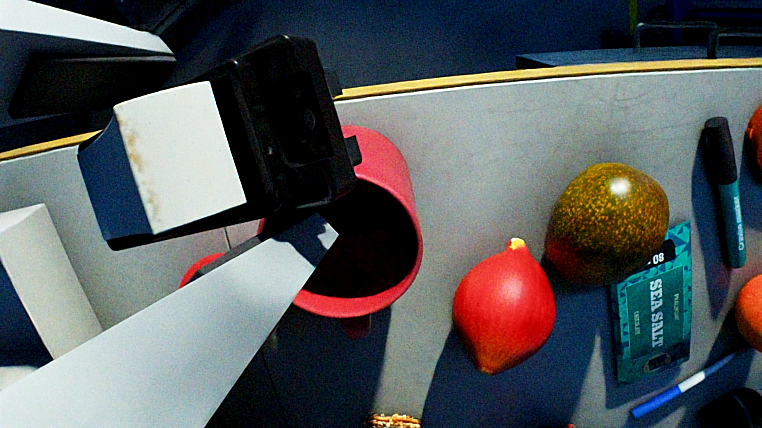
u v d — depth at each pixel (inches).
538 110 11.60
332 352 14.44
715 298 13.94
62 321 12.33
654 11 41.60
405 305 13.77
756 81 11.14
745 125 11.65
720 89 11.28
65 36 2.27
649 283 13.07
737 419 14.25
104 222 3.00
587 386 15.22
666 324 13.69
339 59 45.11
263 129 2.40
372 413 15.51
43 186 12.32
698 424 16.49
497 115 11.66
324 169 2.38
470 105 11.57
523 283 11.10
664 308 13.44
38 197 12.45
